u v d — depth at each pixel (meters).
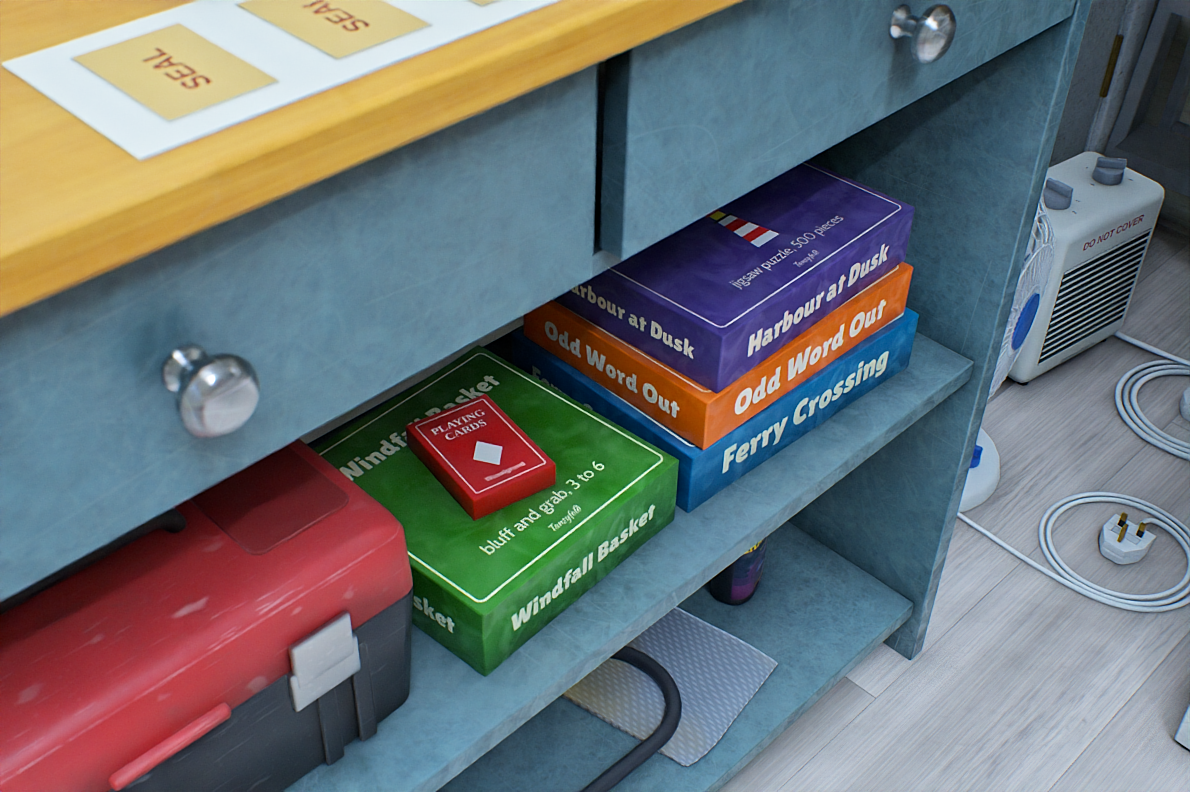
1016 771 1.314
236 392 0.524
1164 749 1.338
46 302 0.484
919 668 1.408
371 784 0.840
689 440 1.006
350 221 0.570
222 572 0.755
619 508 0.947
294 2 0.583
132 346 0.519
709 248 1.033
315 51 0.550
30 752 0.665
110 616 0.729
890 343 1.128
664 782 1.201
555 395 1.037
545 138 0.633
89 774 0.695
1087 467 1.652
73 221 0.453
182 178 0.476
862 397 1.139
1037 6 0.931
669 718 1.230
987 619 1.462
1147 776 1.313
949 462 1.254
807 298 1.015
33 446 0.508
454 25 0.571
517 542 0.917
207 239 0.521
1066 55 0.999
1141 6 1.879
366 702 0.837
